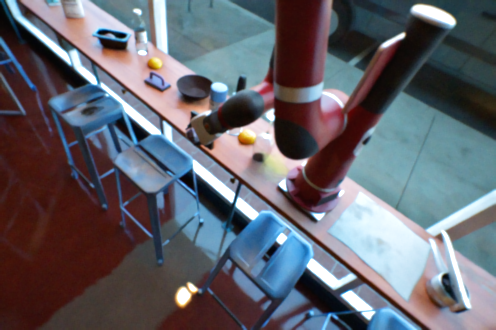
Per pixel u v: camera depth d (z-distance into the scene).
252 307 1.625
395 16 3.652
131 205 1.917
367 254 0.824
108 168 2.086
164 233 1.826
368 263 0.803
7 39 2.942
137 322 1.465
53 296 1.470
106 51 1.290
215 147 1.004
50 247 1.632
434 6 3.348
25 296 1.446
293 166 1.016
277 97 0.540
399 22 3.658
